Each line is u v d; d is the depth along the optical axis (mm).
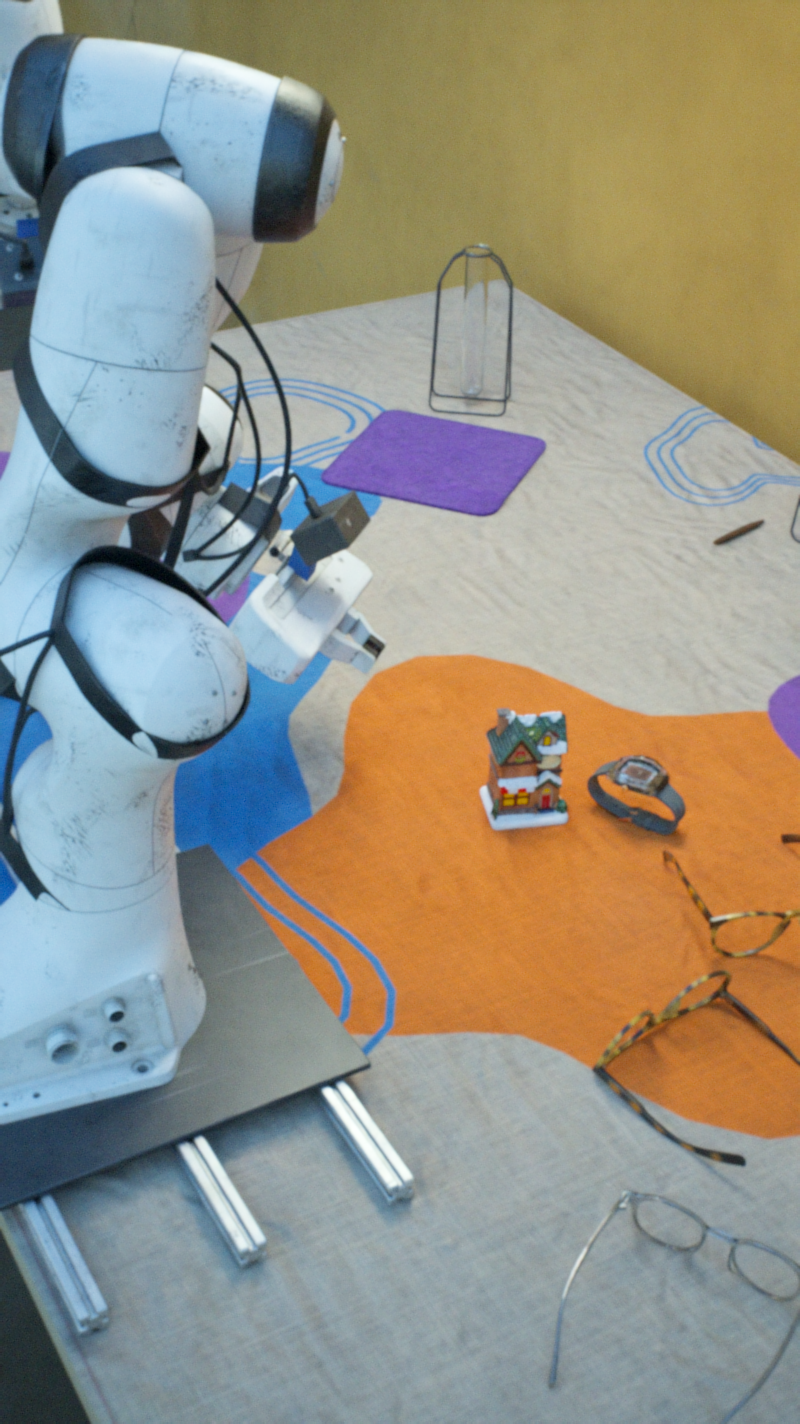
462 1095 1334
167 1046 1312
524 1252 1216
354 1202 1247
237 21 3495
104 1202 1242
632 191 2504
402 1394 1122
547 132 2651
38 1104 1268
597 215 2593
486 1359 1145
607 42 2465
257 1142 1290
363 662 1575
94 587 1126
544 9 2577
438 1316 1171
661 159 2427
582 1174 1274
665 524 2083
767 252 2284
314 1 3191
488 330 2551
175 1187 1254
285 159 1097
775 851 1584
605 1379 1135
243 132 1093
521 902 1518
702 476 2188
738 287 2353
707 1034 1393
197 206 1065
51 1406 1992
